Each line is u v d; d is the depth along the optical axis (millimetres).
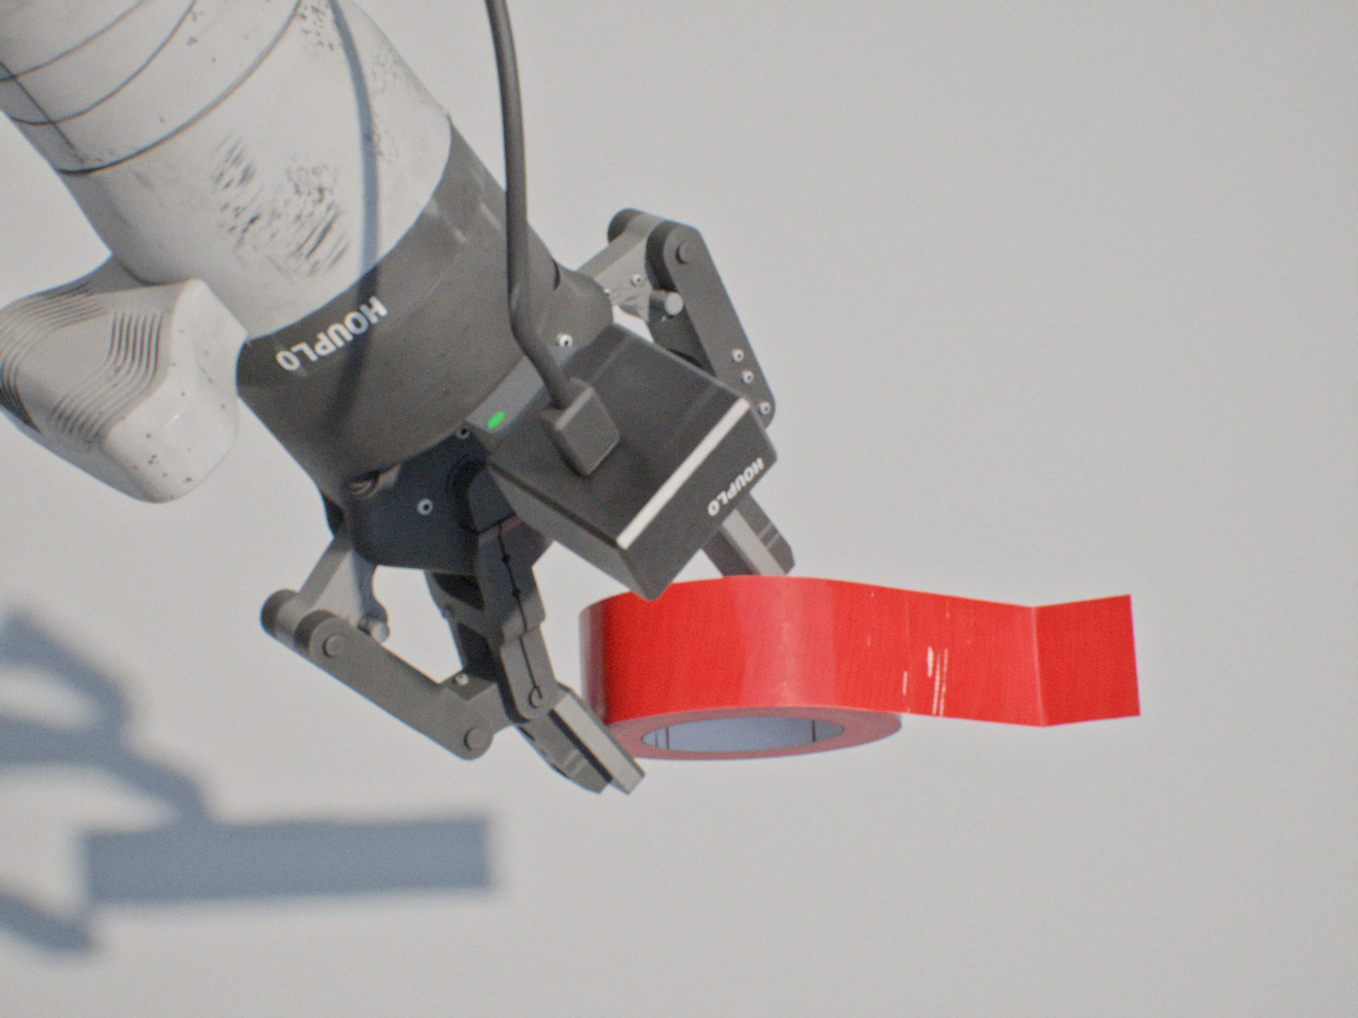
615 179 1081
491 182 628
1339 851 1006
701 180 1080
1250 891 1002
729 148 1084
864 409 1054
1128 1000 991
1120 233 1074
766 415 699
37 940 998
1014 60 1095
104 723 1020
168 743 1018
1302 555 1037
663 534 581
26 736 1019
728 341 688
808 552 1038
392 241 598
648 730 721
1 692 1024
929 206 1077
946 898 1001
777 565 716
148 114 568
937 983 993
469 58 1096
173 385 572
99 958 996
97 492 1045
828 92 1091
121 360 588
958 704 727
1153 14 1100
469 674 687
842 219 1076
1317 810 1010
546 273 636
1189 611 1031
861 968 994
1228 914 999
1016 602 1032
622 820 1010
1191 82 1092
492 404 618
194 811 1011
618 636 712
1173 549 1038
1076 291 1067
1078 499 1044
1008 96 1090
